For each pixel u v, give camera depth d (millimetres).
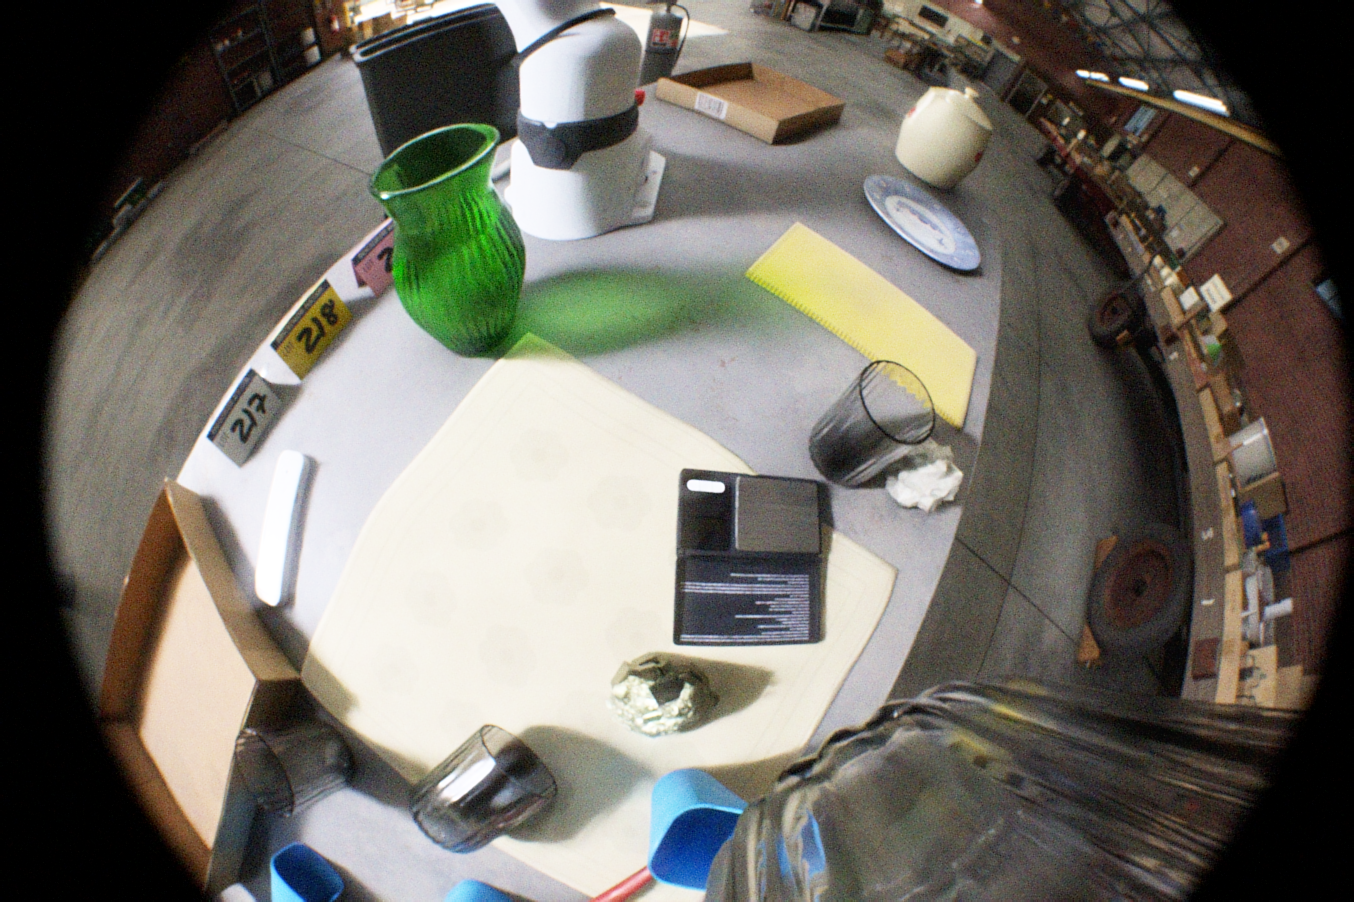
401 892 146
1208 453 679
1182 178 2931
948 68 5871
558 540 302
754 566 320
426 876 165
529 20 175
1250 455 605
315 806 157
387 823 178
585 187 355
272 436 267
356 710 214
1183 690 439
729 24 3403
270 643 196
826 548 337
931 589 342
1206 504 636
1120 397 1923
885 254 497
